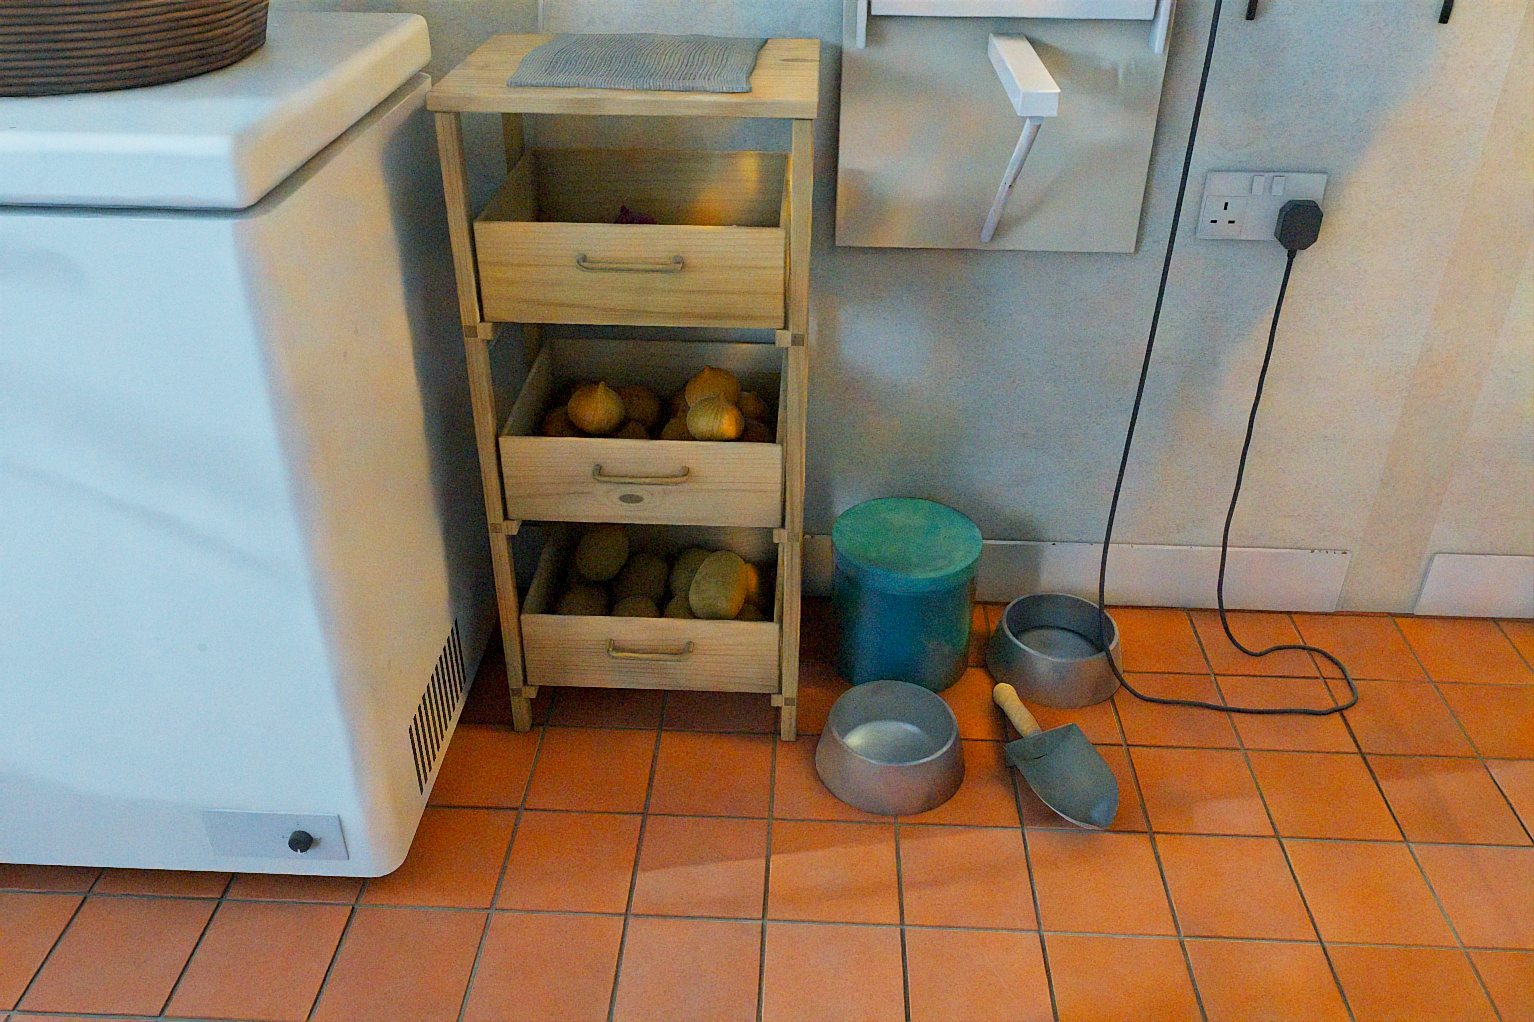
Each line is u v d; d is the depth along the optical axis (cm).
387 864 136.0
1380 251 158.1
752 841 147.1
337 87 112.5
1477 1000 129.4
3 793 131.8
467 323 132.6
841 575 164.8
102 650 120.9
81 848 135.8
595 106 119.6
